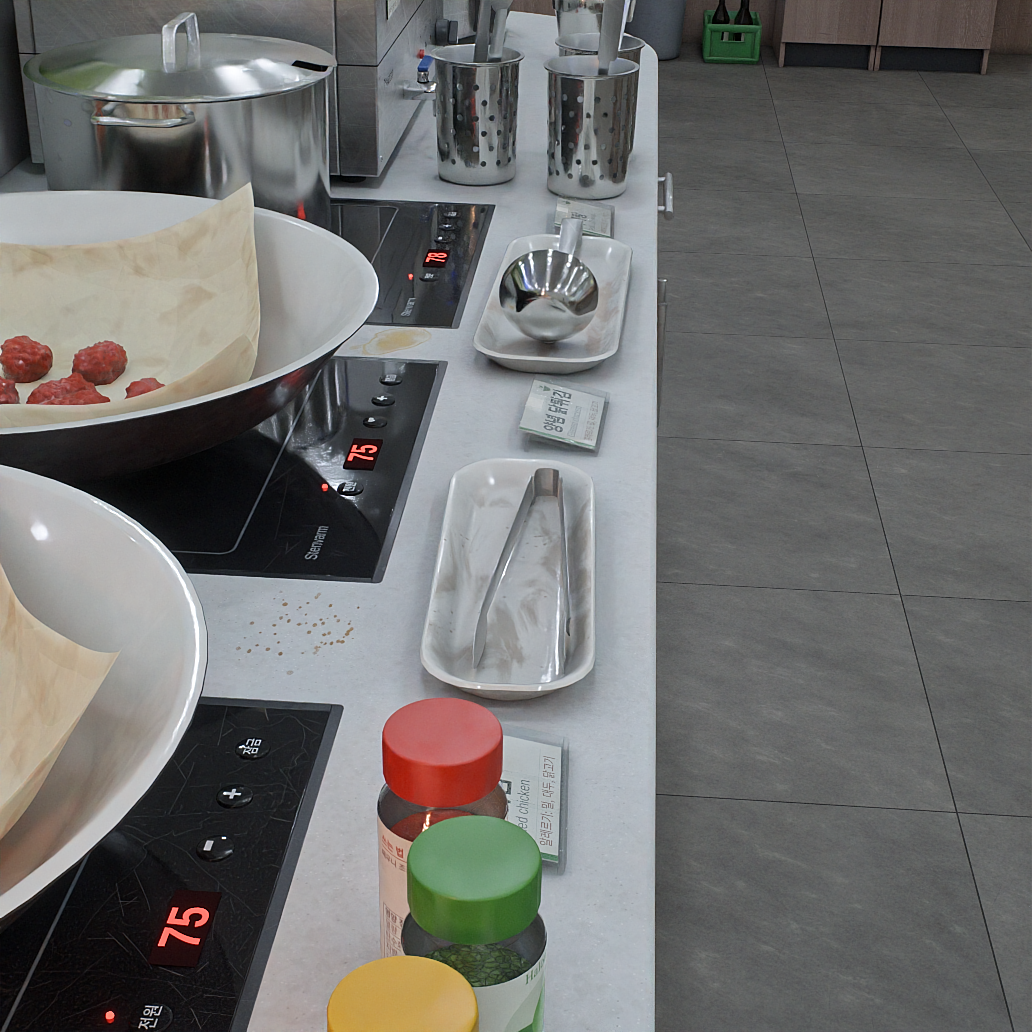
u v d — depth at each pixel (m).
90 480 1.013
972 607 2.777
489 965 0.616
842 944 2.038
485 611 0.920
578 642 0.916
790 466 3.253
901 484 3.191
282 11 1.655
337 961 0.708
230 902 0.740
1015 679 2.582
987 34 6.354
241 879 0.754
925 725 2.464
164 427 0.969
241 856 0.768
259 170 1.417
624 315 1.416
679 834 2.223
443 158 1.799
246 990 0.692
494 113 1.718
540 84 2.182
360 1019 0.509
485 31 1.706
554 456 1.162
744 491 3.150
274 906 0.738
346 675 0.907
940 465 3.271
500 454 1.163
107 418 0.937
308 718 0.869
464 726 0.650
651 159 1.863
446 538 1.010
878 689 2.549
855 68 6.500
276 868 0.761
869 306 4.078
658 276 4.246
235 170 1.404
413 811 0.694
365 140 1.708
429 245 1.574
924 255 4.442
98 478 1.003
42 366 1.207
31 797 0.670
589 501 1.057
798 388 3.605
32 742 0.734
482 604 0.930
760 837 2.221
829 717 2.478
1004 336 3.912
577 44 1.836
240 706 0.878
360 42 1.663
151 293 1.274
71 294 1.269
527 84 2.181
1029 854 2.200
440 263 1.525
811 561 2.909
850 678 2.575
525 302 1.289
